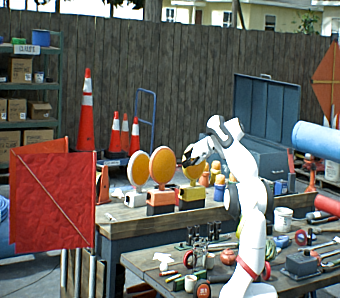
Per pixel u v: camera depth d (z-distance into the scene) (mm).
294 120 7341
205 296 2765
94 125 8770
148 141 9380
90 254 3514
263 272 3093
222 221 3839
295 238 3609
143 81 9200
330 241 3691
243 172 2479
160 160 3613
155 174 3612
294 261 3129
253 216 2374
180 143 9766
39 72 7567
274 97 7618
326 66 10642
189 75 9723
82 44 8509
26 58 7472
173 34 9442
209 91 10014
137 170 3822
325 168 8849
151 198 3616
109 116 8906
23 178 3254
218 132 2706
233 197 2419
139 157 3831
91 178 3386
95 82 8702
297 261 3120
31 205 3285
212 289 2911
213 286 2945
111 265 3358
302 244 3605
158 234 3540
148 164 3889
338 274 3231
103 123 8858
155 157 3602
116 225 3337
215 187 4108
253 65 10554
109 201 3881
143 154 3855
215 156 7649
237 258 2411
